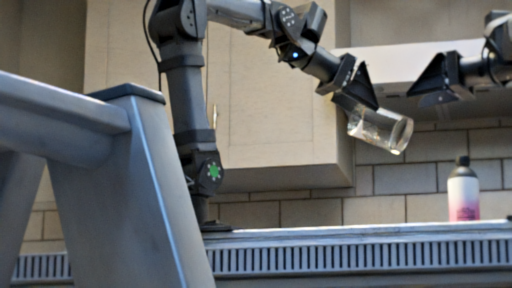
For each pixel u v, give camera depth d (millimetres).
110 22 4099
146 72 4027
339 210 4097
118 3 4111
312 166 3845
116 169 817
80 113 782
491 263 1919
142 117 816
